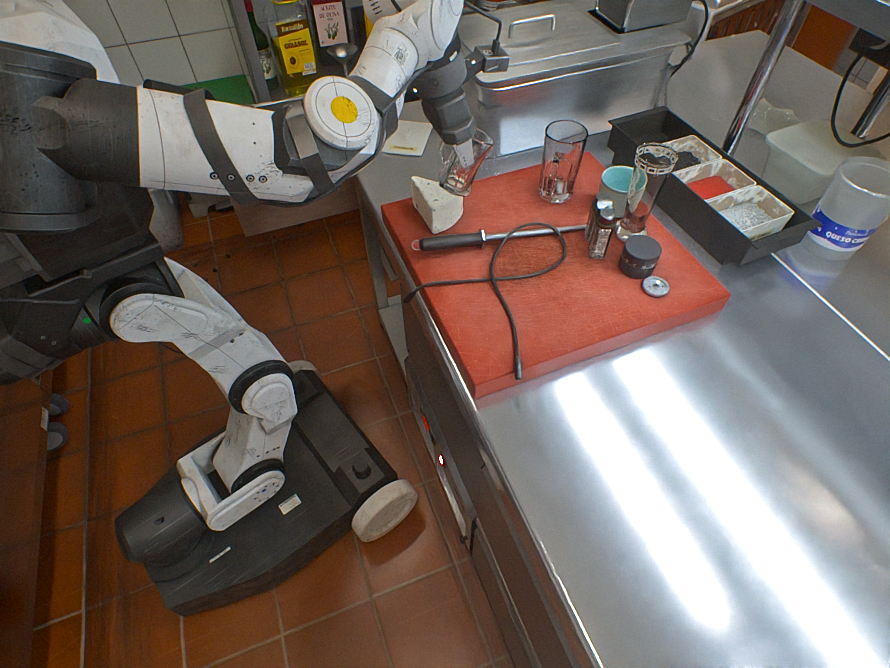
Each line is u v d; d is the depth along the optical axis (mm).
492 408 860
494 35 1223
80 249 678
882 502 761
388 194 1201
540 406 862
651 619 671
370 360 1937
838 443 818
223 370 1047
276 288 2160
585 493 772
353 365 1924
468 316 921
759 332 952
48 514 1598
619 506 760
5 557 1221
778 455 806
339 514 1419
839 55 2652
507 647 1375
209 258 2270
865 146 1130
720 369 903
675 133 1253
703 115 1395
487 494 982
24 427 1446
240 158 514
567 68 1145
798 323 964
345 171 616
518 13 1296
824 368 903
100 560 1515
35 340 751
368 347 1973
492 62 792
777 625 666
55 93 442
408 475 1665
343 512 1423
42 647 1383
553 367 890
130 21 2109
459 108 801
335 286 2164
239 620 1419
